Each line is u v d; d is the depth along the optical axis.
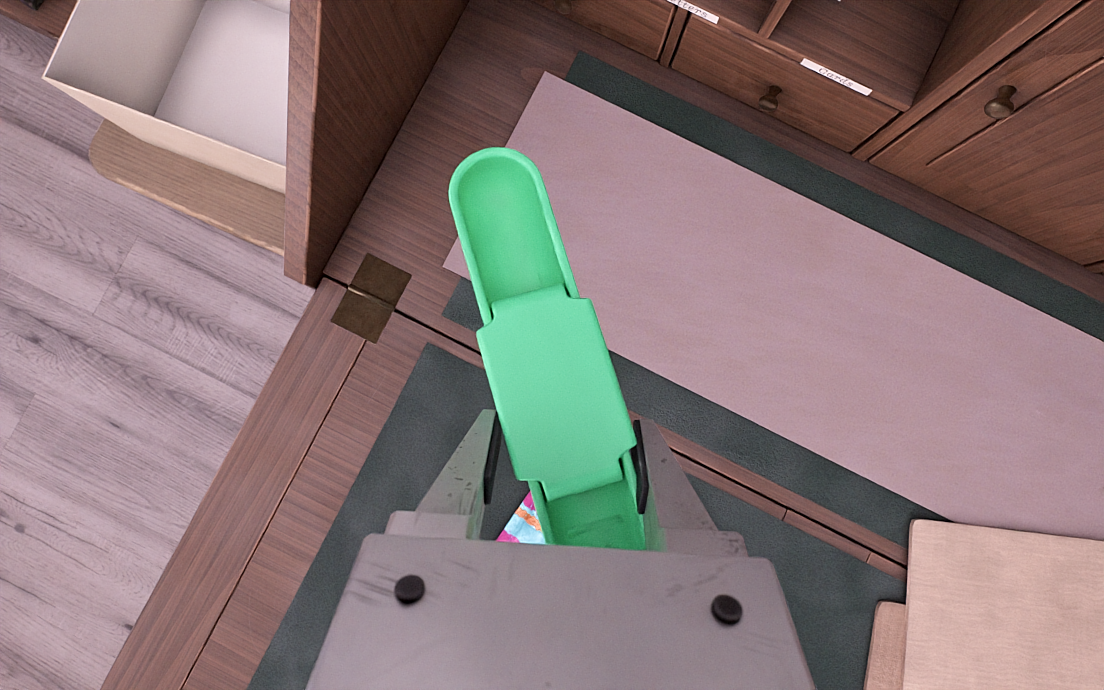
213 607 0.454
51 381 1.233
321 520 0.460
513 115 0.487
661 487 0.173
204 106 0.809
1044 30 0.311
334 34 0.348
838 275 0.476
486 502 0.182
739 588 0.127
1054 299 0.477
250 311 1.248
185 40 0.812
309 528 0.459
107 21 0.693
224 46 0.816
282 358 0.470
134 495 1.214
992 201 0.455
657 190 0.481
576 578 0.127
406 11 0.411
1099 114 0.336
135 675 0.449
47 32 1.208
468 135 0.486
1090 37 0.301
